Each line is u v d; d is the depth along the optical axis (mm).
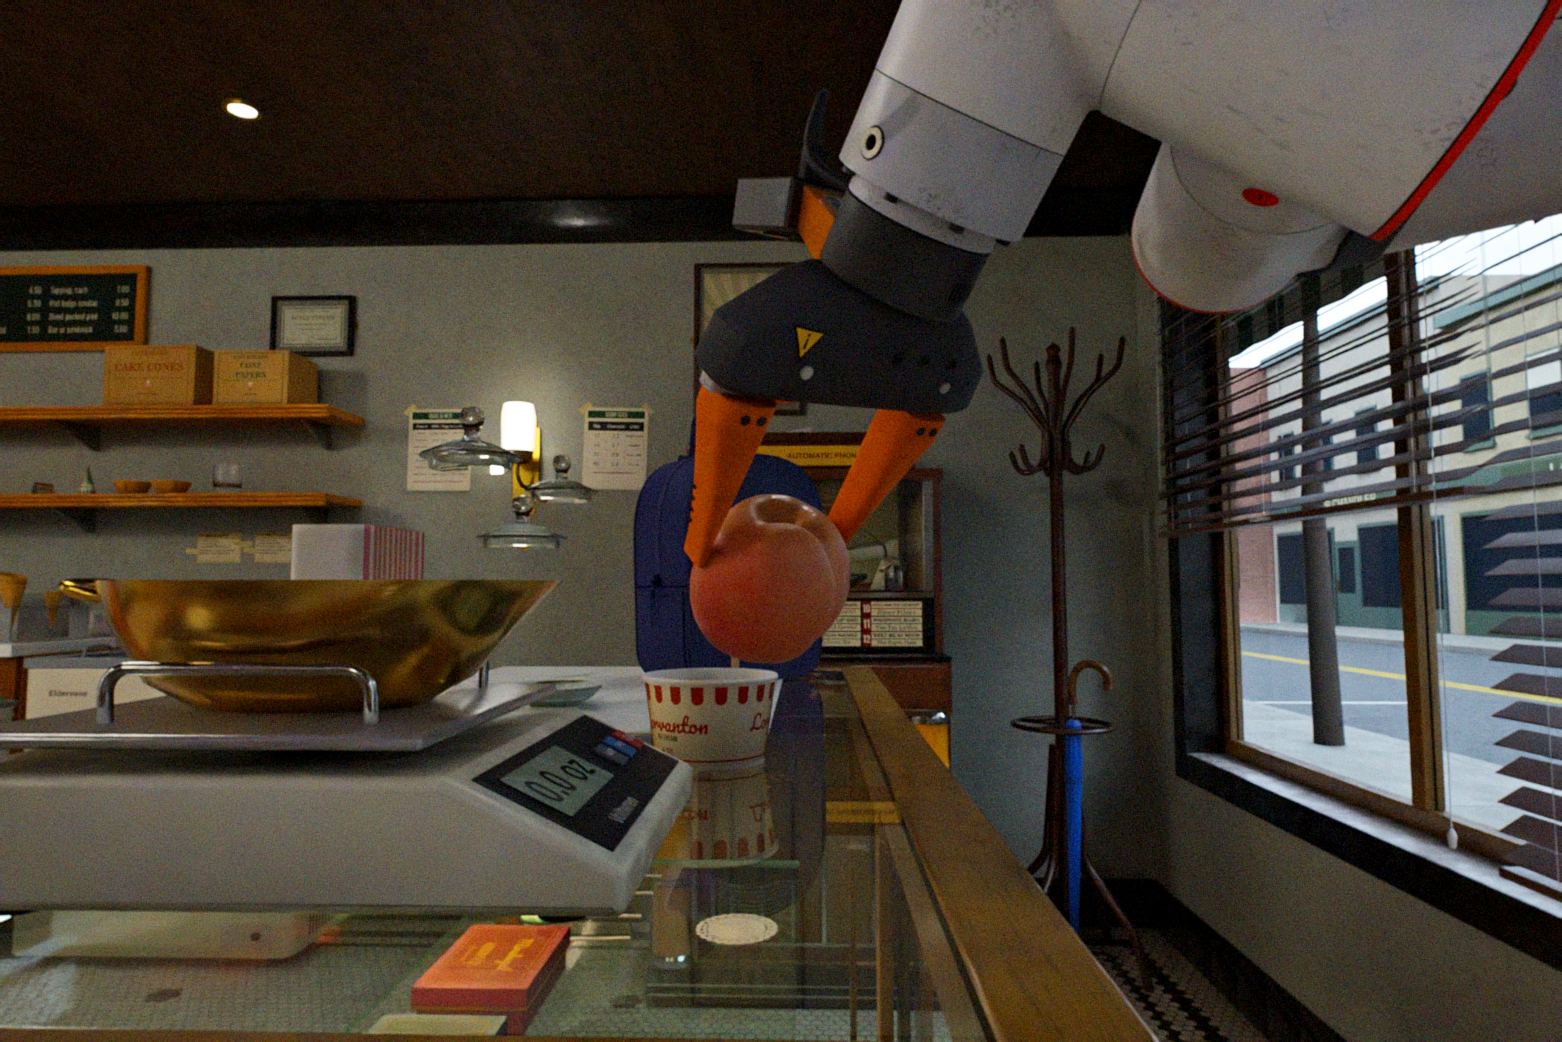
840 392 383
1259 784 2258
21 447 3182
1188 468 2631
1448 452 1519
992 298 3106
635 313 3144
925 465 3072
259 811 336
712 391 365
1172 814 2799
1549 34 349
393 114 2495
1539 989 1396
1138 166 2810
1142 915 2937
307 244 3182
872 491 453
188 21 2084
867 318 364
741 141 2649
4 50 2195
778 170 2834
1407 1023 1704
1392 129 268
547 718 485
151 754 382
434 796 334
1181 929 2718
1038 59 307
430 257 3183
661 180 2902
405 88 2365
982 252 358
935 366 404
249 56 2222
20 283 3211
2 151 2703
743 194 429
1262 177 305
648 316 3141
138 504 2897
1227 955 2420
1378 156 274
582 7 2036
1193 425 2753
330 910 333
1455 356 1496
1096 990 283
